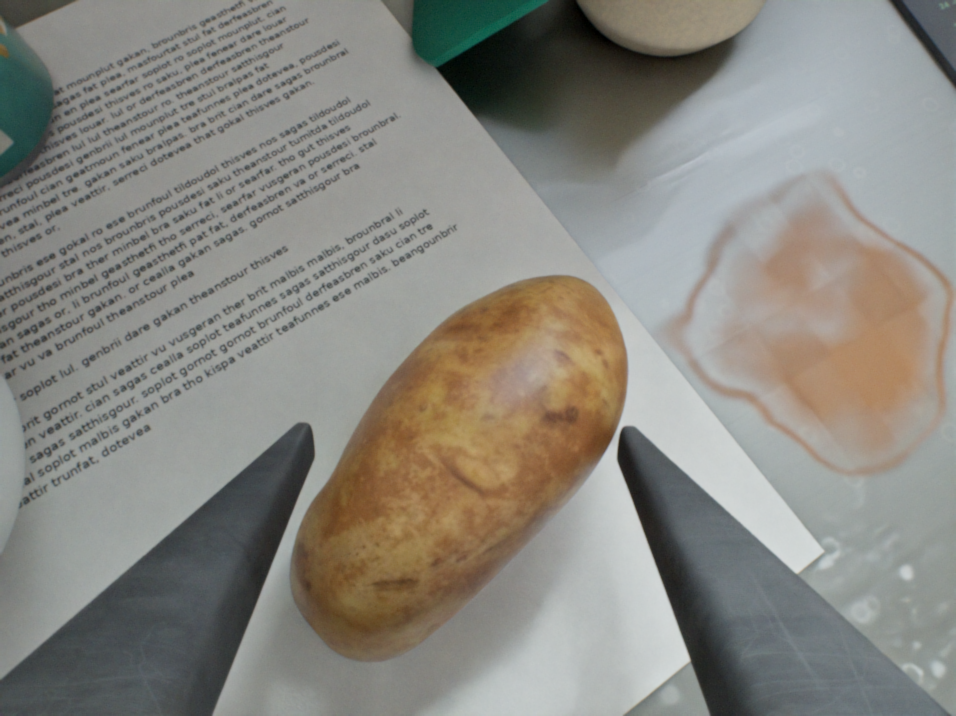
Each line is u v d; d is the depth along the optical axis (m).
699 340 0.193
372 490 0.127
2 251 0.197
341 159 0.210
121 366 0.186
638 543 0.173
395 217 0.203
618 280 0.199
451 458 0.124
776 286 0.198
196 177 0.207
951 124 0.219
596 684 0.162
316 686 0.161
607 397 0.135
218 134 0.212
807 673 0.082
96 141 0.210
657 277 0.199
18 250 0.198
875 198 0.210
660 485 0.123
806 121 0.219
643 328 0.193
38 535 0.171
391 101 0.217
